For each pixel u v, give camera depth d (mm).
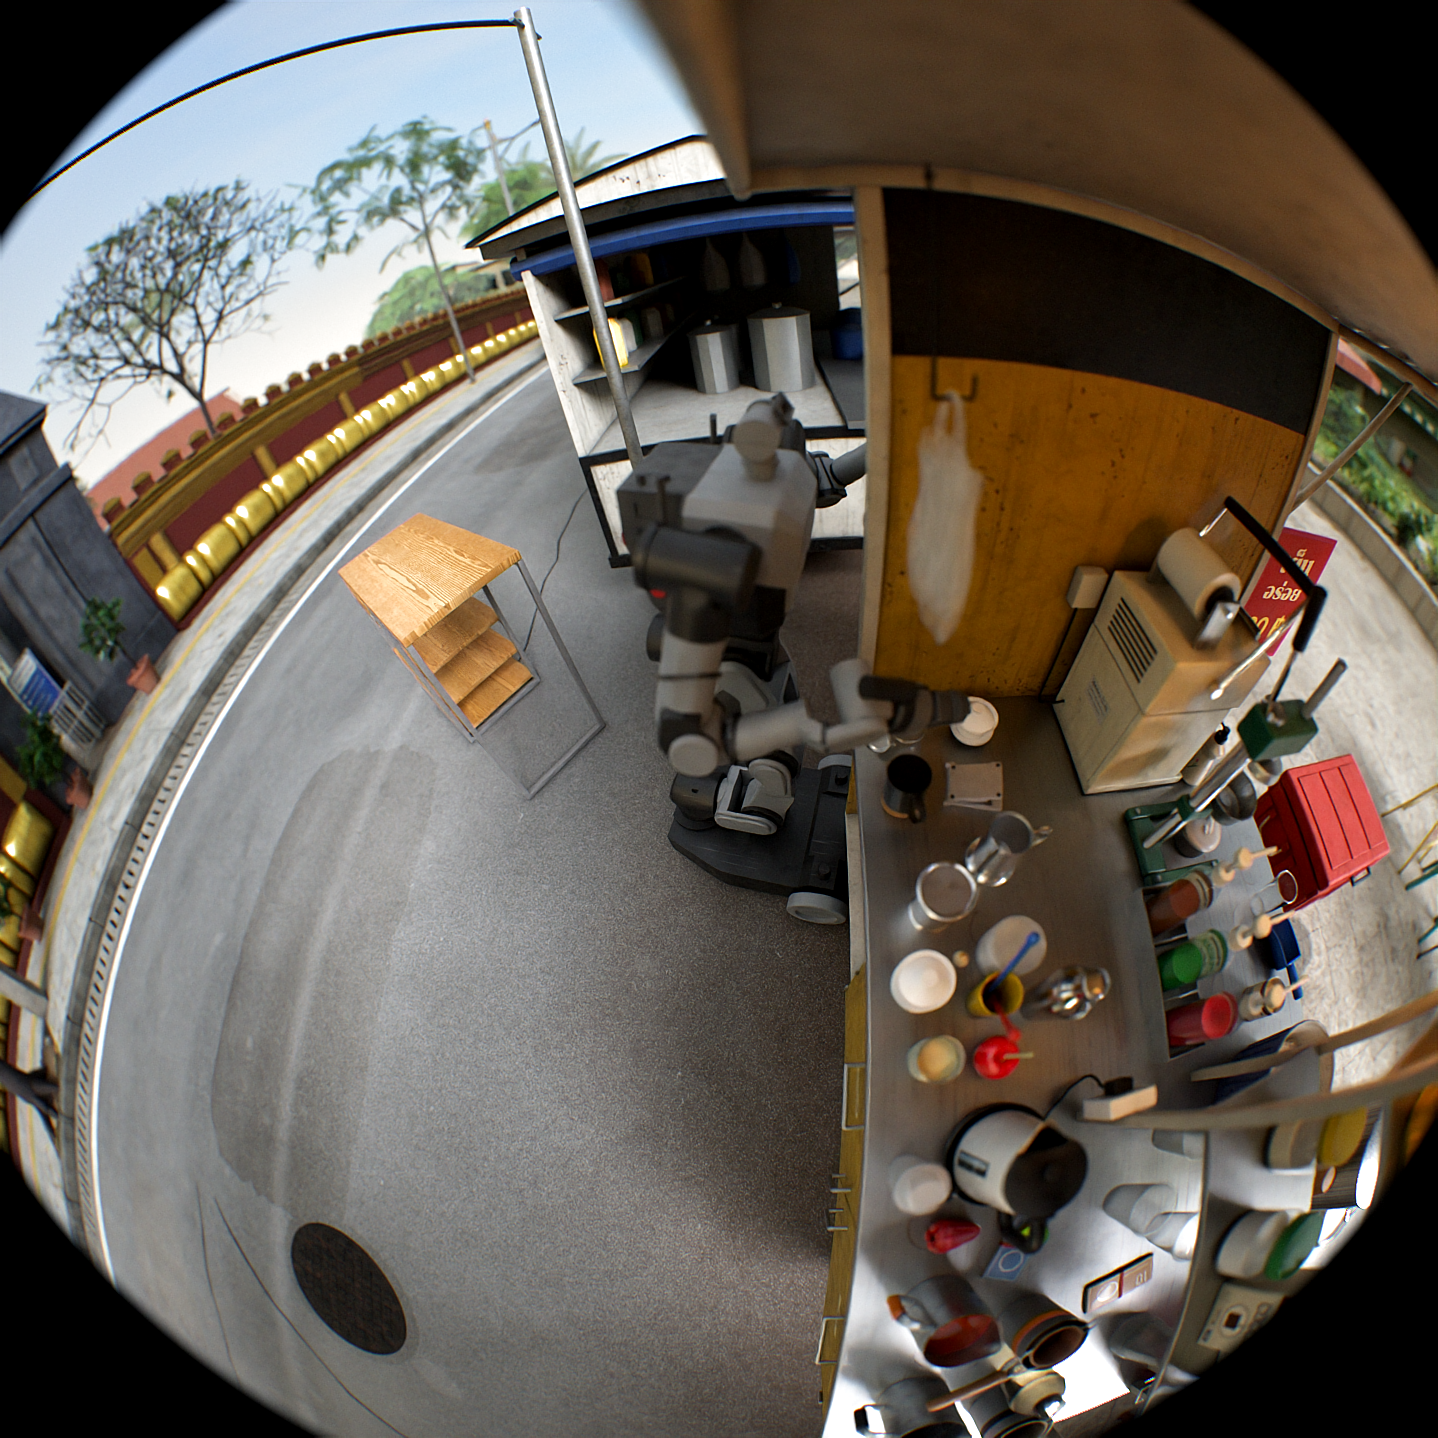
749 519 680
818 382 2462
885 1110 569
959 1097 553
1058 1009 493
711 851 1630
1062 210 325
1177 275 323
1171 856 699
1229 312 319
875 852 870
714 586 610
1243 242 178
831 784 1674
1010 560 771
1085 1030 559
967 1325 218
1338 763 845
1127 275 361
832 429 1942
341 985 1554
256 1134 1001
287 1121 1087
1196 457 526
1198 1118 224
